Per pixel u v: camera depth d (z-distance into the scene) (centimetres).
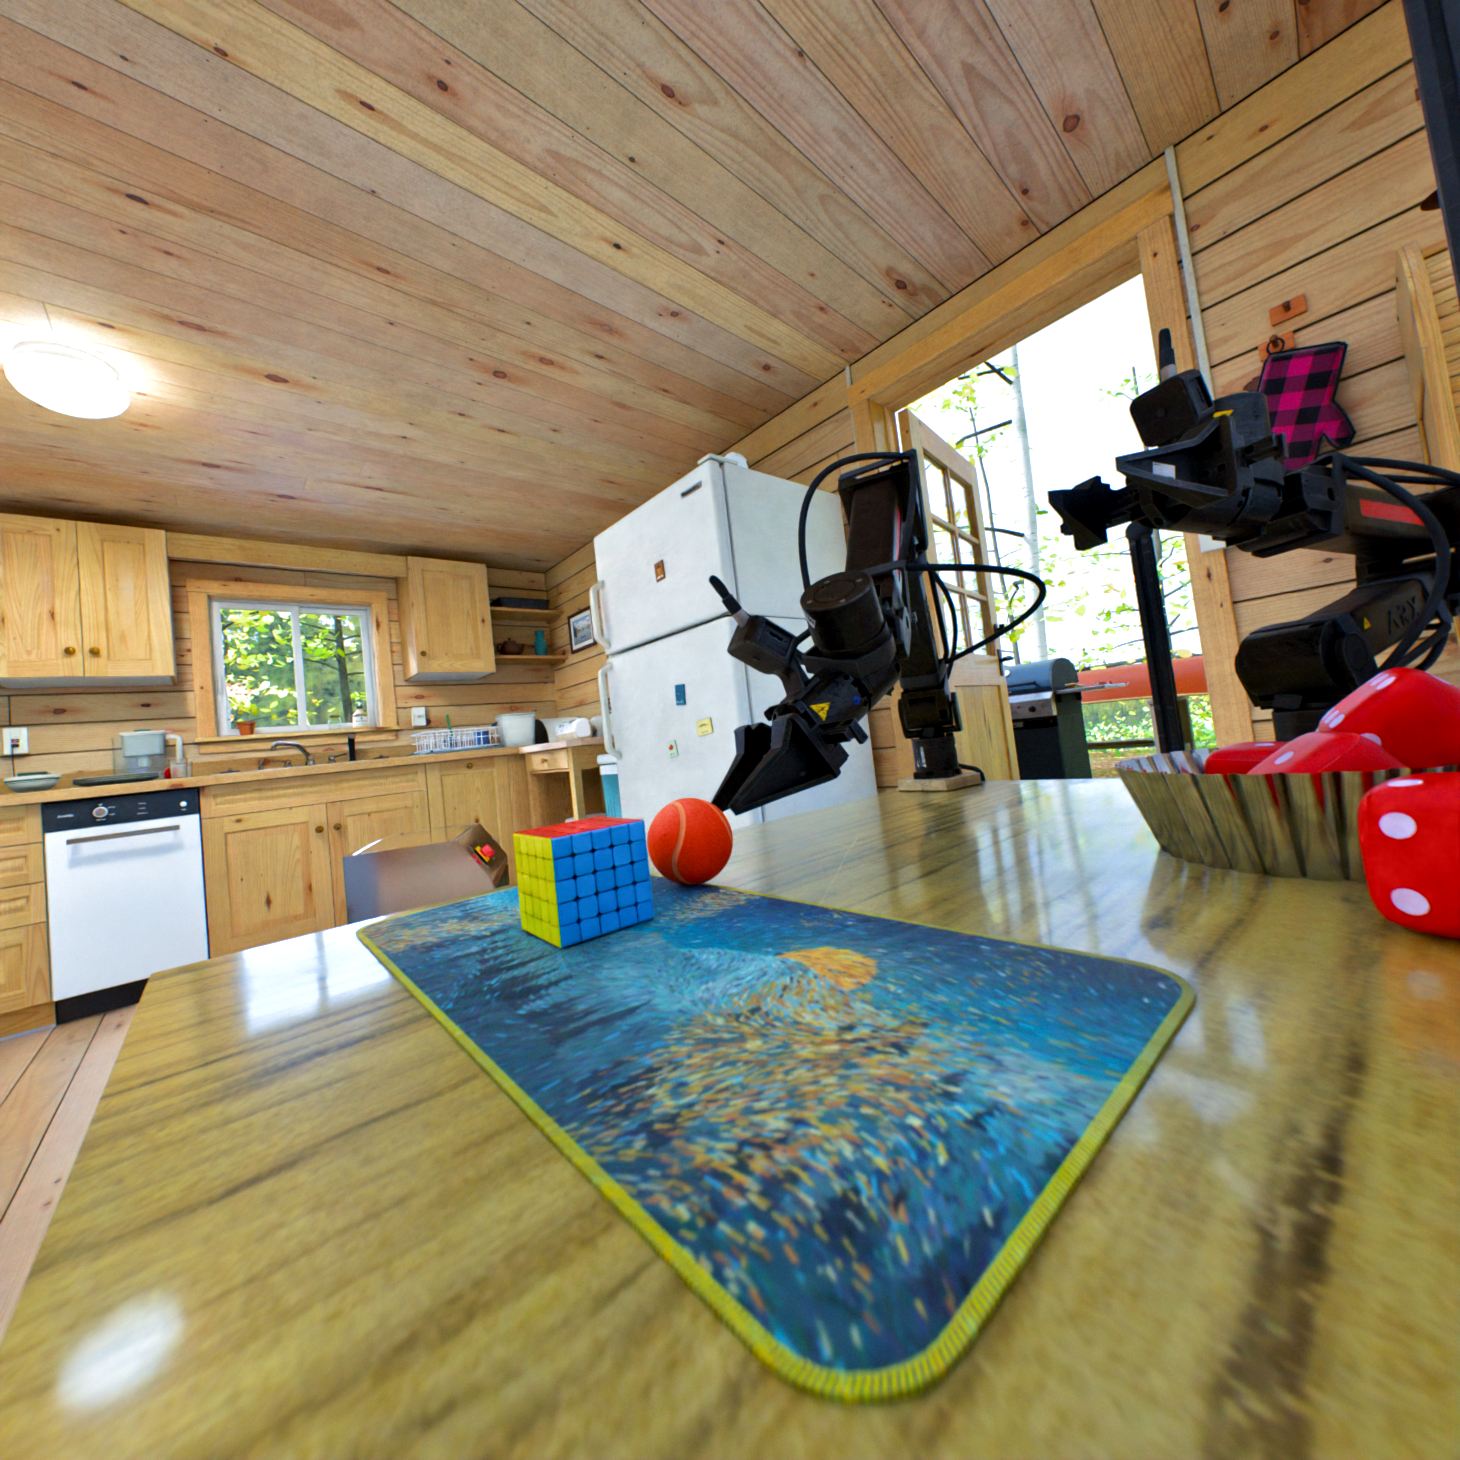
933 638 81.8
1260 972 21.8
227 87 116.0
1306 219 134.2
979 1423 9.0
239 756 314.7
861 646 49.0
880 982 24.3
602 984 27.4
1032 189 159.6
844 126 137.1
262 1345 11.6
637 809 225.1
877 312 200.7
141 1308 12.8
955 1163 14.1
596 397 230.6
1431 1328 9.6
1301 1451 8.3
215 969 37.2
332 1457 9.5
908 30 119.4
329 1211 15.0
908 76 128.0
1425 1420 8.4
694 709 195.6
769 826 69.4
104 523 287.3
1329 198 131.4
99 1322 12.5
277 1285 13.0
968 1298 10.8
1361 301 128.7
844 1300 11.0
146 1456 9.9
